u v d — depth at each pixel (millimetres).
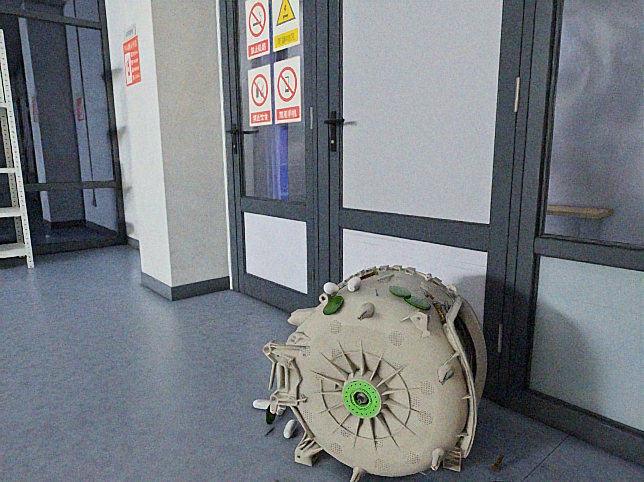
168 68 2555
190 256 2798
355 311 1109
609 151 3478
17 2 5236
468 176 1574
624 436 1284
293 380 1202
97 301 2765
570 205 3744
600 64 3450
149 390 1697
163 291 2838
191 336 2208
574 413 1383
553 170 3812
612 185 3492
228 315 2498
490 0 1435
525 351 1480
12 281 3238
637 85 3288
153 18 2466
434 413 1056
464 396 1056
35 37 5557
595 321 1333
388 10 1747
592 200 3613
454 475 1231
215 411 1552
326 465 1275
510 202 1454
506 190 1456
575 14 3537
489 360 1583
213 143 2795
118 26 4006
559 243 1353
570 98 3641
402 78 1737
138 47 2655
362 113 1920
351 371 1129
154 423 1485
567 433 1407
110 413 1546
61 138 5884
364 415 1120
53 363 1929
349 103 1971
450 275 1684
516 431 1424
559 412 1418
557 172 3790
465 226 1589
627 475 1225
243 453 1330
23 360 1961
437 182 1675
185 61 2613
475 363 1331
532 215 1402
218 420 1499
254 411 1550
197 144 2728
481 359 1272
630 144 3368
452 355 1051
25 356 2000
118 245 4550
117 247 4448
